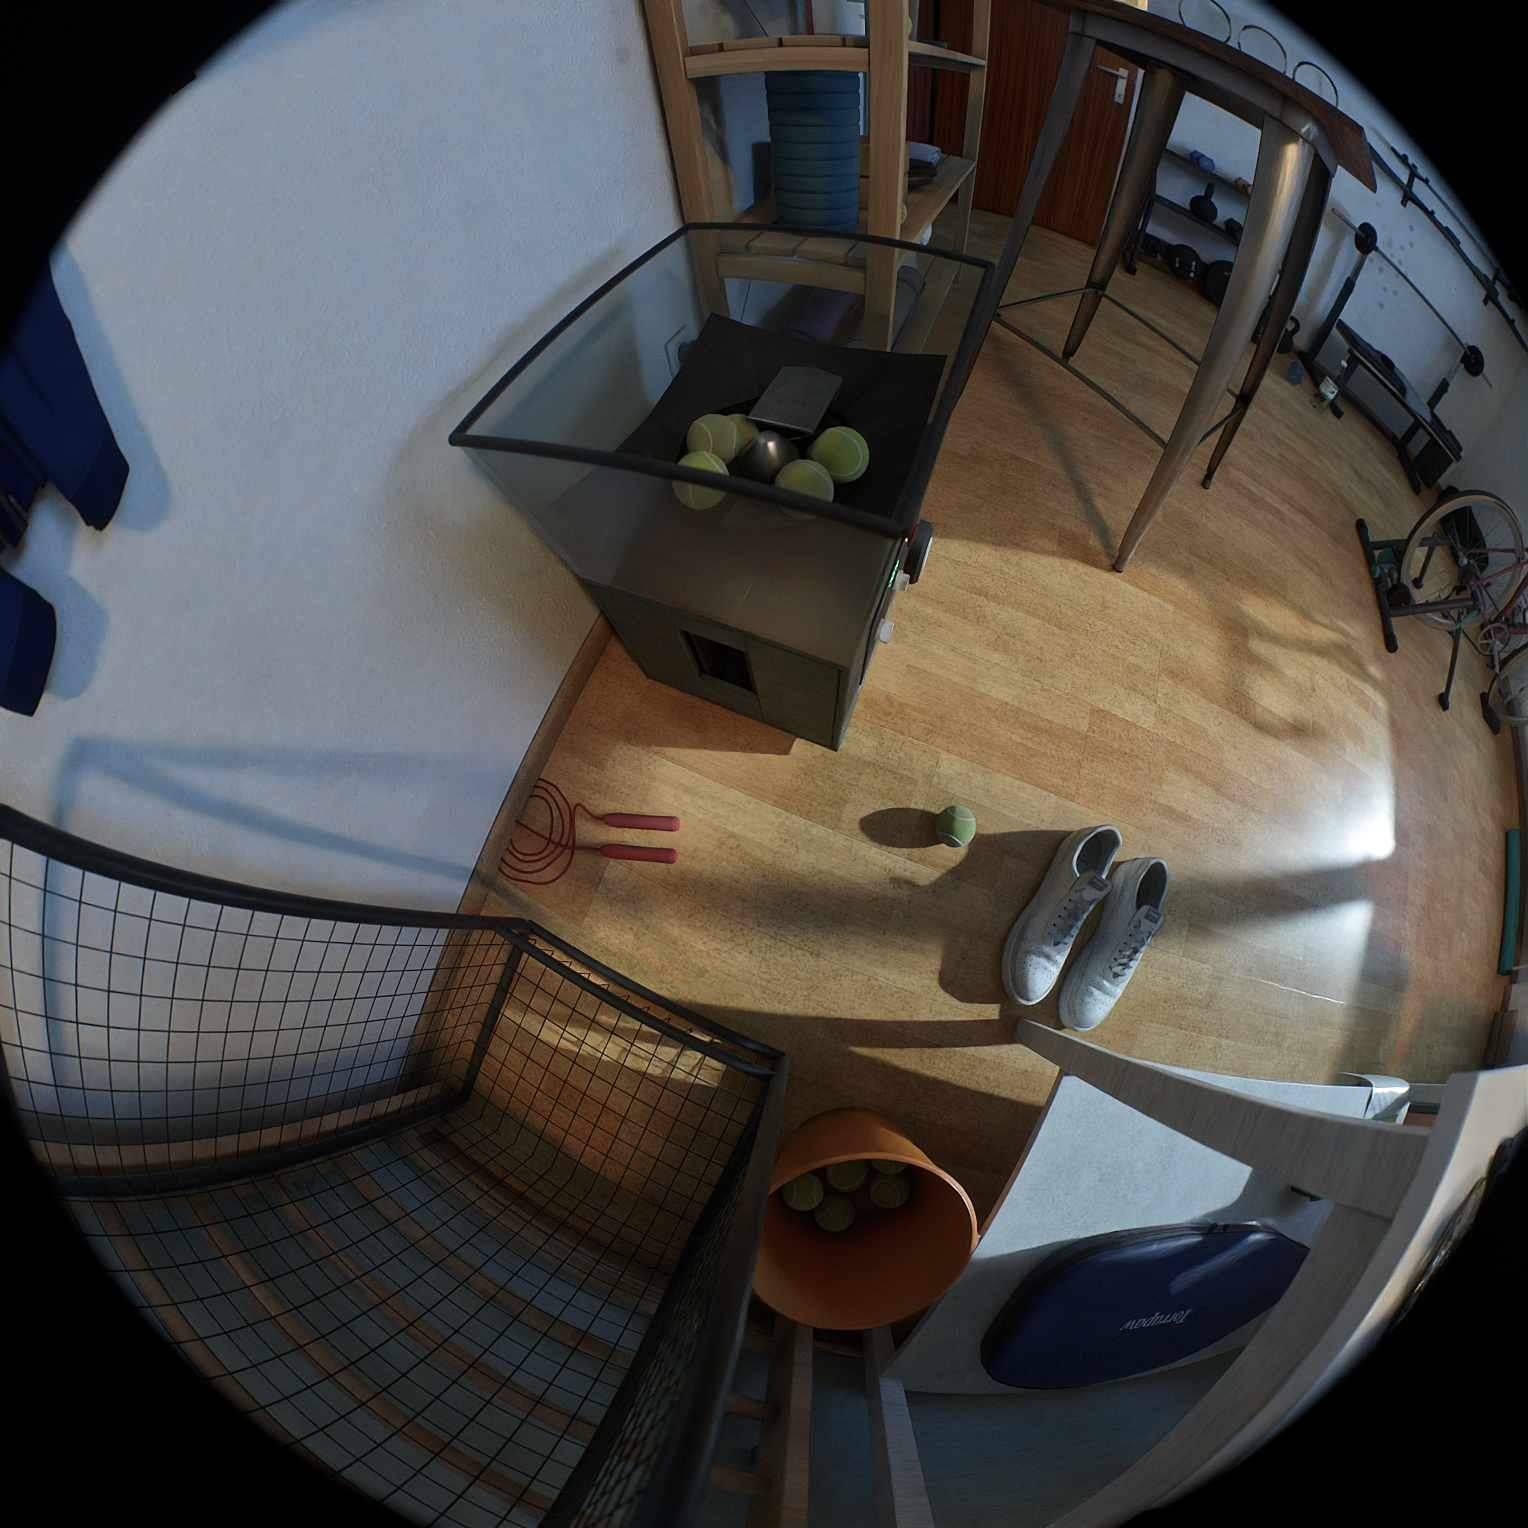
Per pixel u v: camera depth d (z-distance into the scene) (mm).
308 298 232
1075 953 736
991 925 768
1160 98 317
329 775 467
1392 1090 319
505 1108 705
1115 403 743
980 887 790
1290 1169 132
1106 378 1206
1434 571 919
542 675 838
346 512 391
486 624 667
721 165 618
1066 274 1479
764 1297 392
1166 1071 348
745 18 364
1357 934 625
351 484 383
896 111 359
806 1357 364
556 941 788
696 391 633
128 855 160
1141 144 467
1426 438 968
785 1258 486
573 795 891
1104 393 750
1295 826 742
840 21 266
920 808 842
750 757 892
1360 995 569
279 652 364
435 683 607
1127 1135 463
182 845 273
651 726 924
